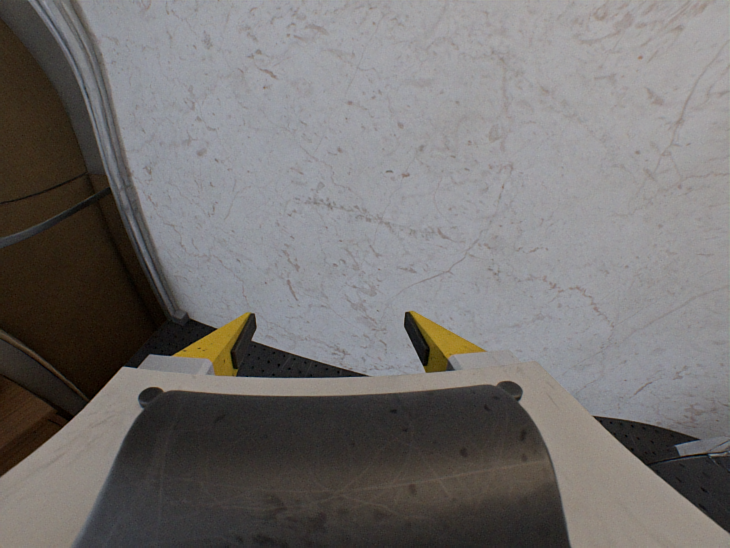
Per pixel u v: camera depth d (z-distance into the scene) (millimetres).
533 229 319
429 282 407
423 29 240
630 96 209
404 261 399
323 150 343
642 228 270
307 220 408
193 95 344
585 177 267
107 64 346
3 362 681
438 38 241
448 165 310
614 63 200
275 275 492
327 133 329
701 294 283
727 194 224
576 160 262
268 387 60
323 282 468
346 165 345
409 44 252
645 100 206
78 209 639
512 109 258
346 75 286
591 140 245
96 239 911
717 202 230
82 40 322
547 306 370
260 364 593
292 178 377
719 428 400
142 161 438
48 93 644
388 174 337
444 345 99
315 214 398
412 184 335
